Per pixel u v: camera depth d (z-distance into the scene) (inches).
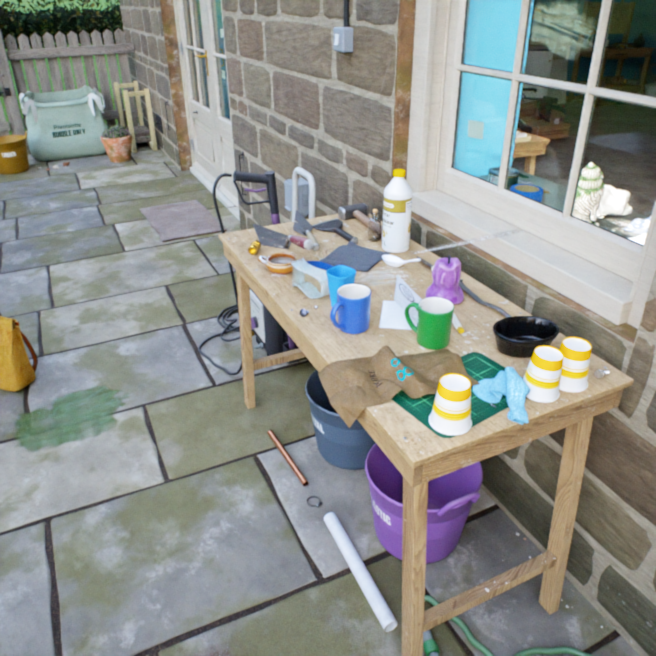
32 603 61.58
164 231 156.67
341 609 61.14
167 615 60.53
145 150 240.37
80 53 237.50
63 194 188.40
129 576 64.66
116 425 87.51
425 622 51.28
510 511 70.94
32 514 72.38
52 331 111.86
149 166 217.27
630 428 51.38
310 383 79.84
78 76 242.41
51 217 169.07
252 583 63.93
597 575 59.32
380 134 78.89
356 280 63.75
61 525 70.90
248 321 81.49
